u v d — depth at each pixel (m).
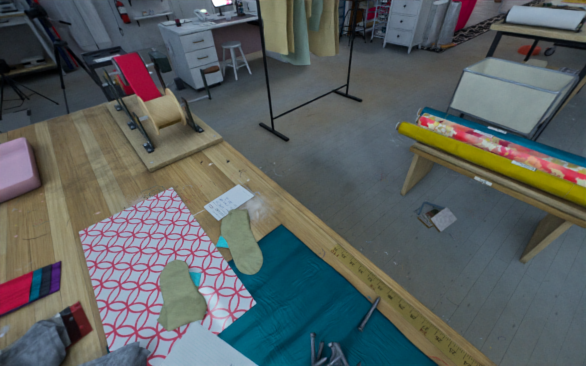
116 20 4.823
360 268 0.552
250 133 2.716
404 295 0.506
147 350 0.438
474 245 1.621
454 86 3.351
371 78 3.665
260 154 2.433
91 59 2.251
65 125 1.083
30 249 0.625
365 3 4.777
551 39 1.911
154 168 0.825
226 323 0.479
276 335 0.463
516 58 4.000
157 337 0.467
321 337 0.457
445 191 1.976
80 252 0.612
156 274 0.559
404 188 1.908
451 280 1.462
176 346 0.452
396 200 1.929
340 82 3.607
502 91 1.792
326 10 2.275
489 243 1.627
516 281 1.442
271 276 0.546
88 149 0.940
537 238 1.489
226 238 0.617
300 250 0.590
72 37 4.563
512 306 1.347
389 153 2.358
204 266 0.568
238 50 4.289
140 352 0.433
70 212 0.710
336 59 4.329
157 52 0.954
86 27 4.506
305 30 2.147
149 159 0.847
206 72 0.879
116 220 0.678
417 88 3.354
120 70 0.864
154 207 0.707
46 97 3.382
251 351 0.446
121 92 2.449
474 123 1.638
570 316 1.300
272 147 2.509
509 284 1.432
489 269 1.501
